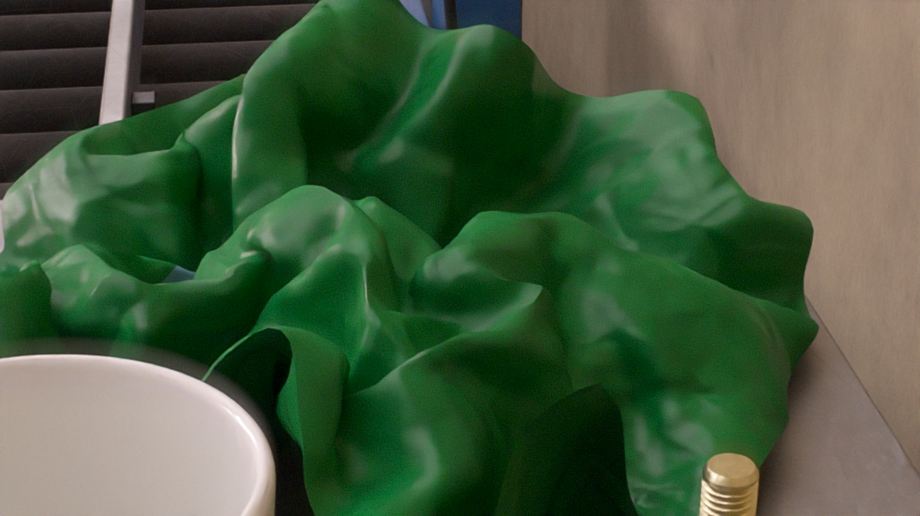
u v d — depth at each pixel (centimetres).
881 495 48.5
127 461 35.5
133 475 35.6
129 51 97.5
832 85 80.8
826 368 54.4
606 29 128.4
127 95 92.3
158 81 119.1
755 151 93.3
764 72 91.0
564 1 143.7
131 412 35.0
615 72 126.2
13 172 105.8
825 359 54.9
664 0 110.9
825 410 52.3
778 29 88.3
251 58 119.9
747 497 40.8
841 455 50.2
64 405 35.2
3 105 112.2
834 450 50.4
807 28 83.8
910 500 48.3
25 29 124.6
